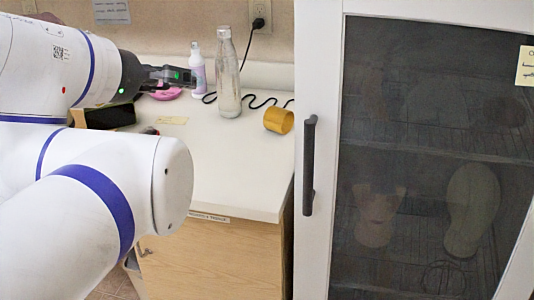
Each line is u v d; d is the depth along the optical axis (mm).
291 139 1250
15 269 261
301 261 1134
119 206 374
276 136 1266
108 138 455
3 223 283
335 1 779
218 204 1035
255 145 1231
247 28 1438
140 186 410
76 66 506
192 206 1060
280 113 1240
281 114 1237
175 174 450
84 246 322
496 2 700
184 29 1497
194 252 1193
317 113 905
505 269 989
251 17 1409
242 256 1151
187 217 1129
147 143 444
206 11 1443
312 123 854
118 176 393
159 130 1316
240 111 1356
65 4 1562
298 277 1168
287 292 1263
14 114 456
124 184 393
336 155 949
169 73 631
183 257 1216
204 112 1396
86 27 1591
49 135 465
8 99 451
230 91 1302
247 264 1162
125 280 1966
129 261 1688
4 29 421
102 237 344
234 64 1269
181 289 1297
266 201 1036
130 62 608
